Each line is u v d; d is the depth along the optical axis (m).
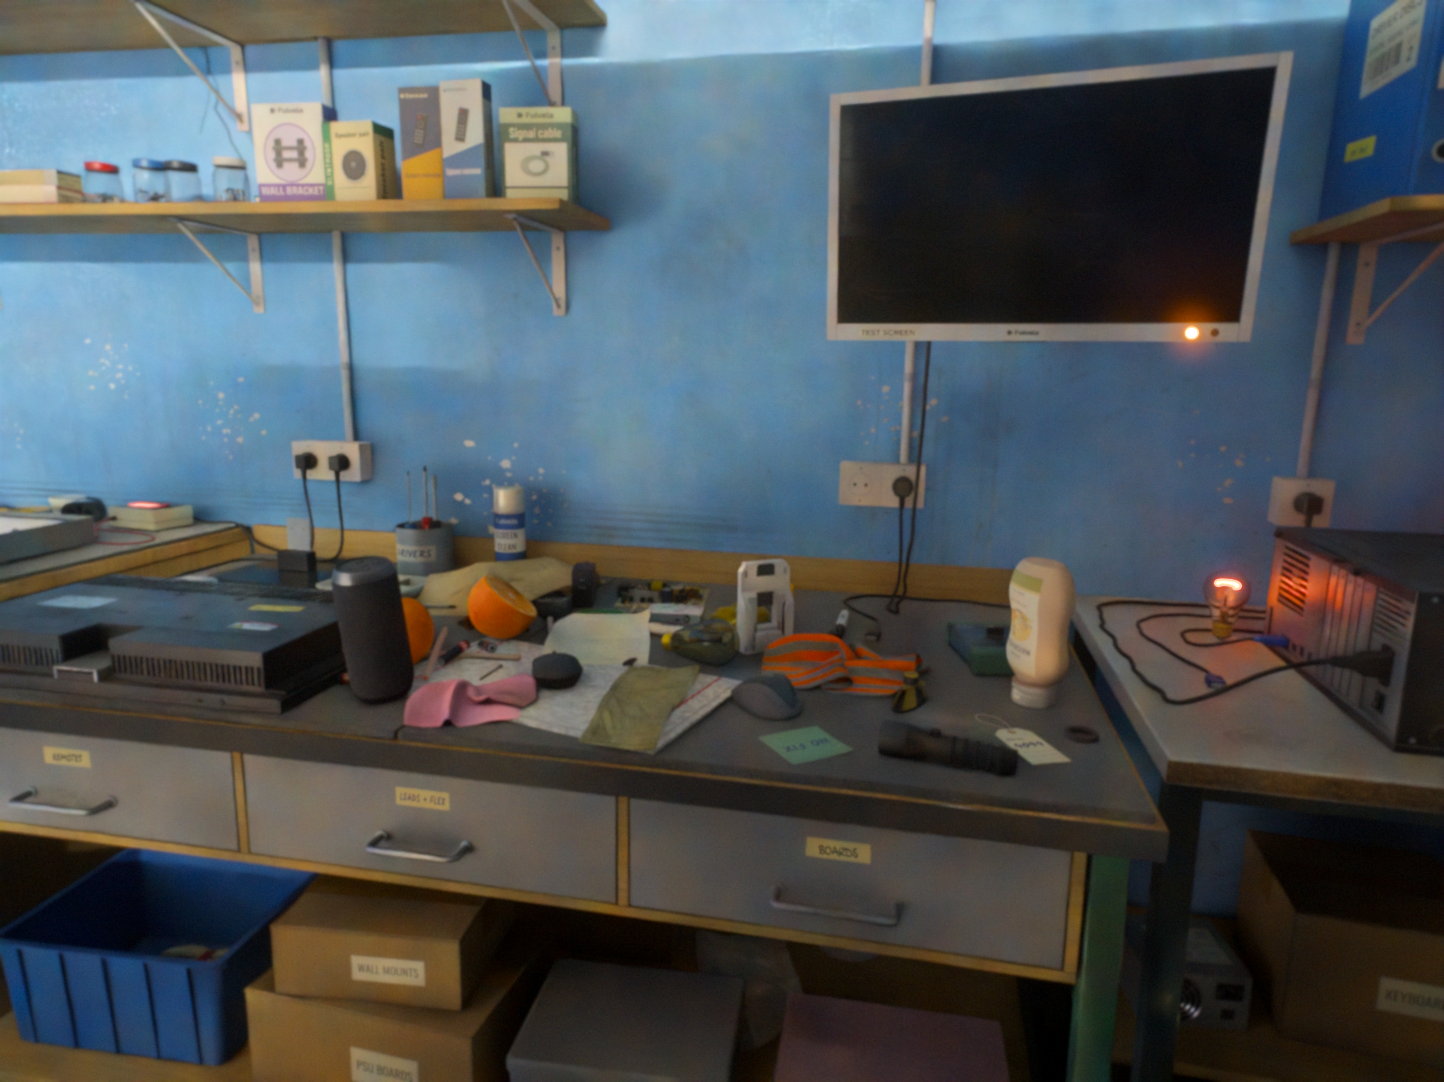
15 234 1.934
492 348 1.756
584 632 1.381
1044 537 1.602
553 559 1.633
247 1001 1.242
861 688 1.167
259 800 1.124
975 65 1.493
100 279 1.911
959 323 1.179
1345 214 1.254
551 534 1.799
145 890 1.564
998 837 0.884
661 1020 1.216
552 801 1.037
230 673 1.084
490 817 1.059
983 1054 1.231
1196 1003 1.360
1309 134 1.414
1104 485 1.565
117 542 1.704
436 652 1.229
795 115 1.564
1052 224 1.112
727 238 1.625
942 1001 1.452
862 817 0.910
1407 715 0.948
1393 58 1.205
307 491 1.898
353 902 1.262
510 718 1.043
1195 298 1.081
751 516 1.707
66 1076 1.288
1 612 1.222
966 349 1.573
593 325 1.706
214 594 1.329
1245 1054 1.304
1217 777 0.929
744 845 0.996
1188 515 1.546
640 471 1.737
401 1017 1.189
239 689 1.089
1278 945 1.354
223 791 1.133
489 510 1.819
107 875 1.499
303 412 1.867
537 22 1.594
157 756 1.145
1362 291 1.430
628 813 1.021
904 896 0.967
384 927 1.208
